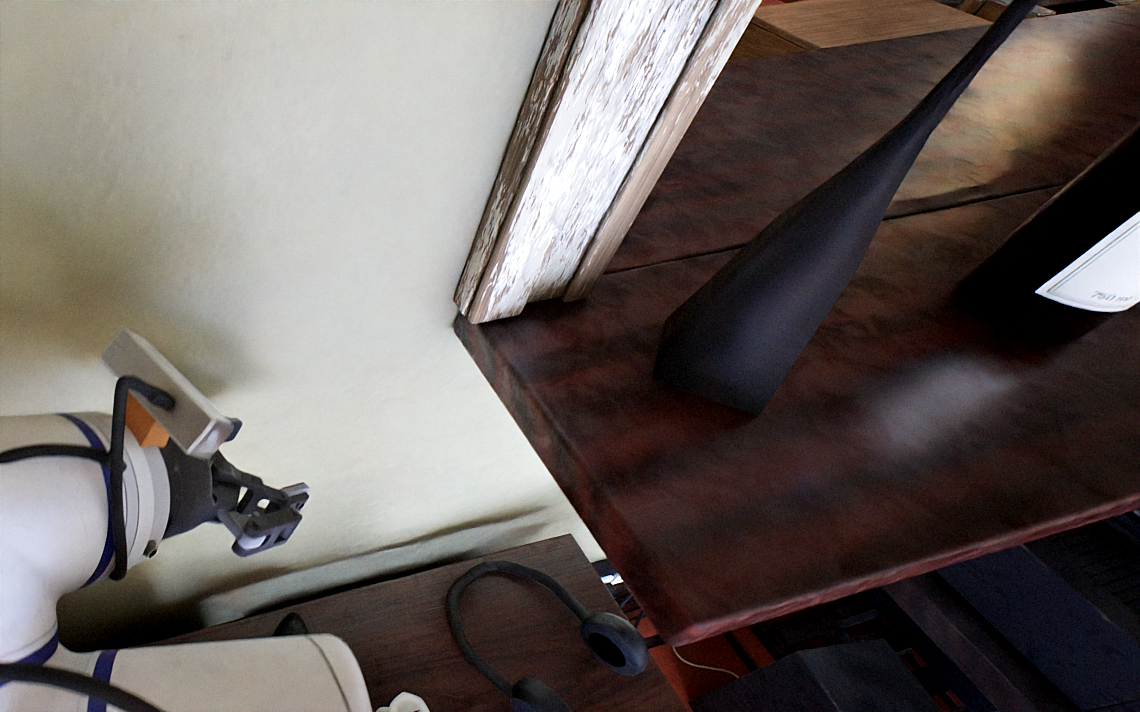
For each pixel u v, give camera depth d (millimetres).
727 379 455
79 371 496
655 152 433
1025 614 971
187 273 448
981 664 999
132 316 466
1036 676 974
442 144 419
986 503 411
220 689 278
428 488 821
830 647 1092
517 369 493
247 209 420
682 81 395
